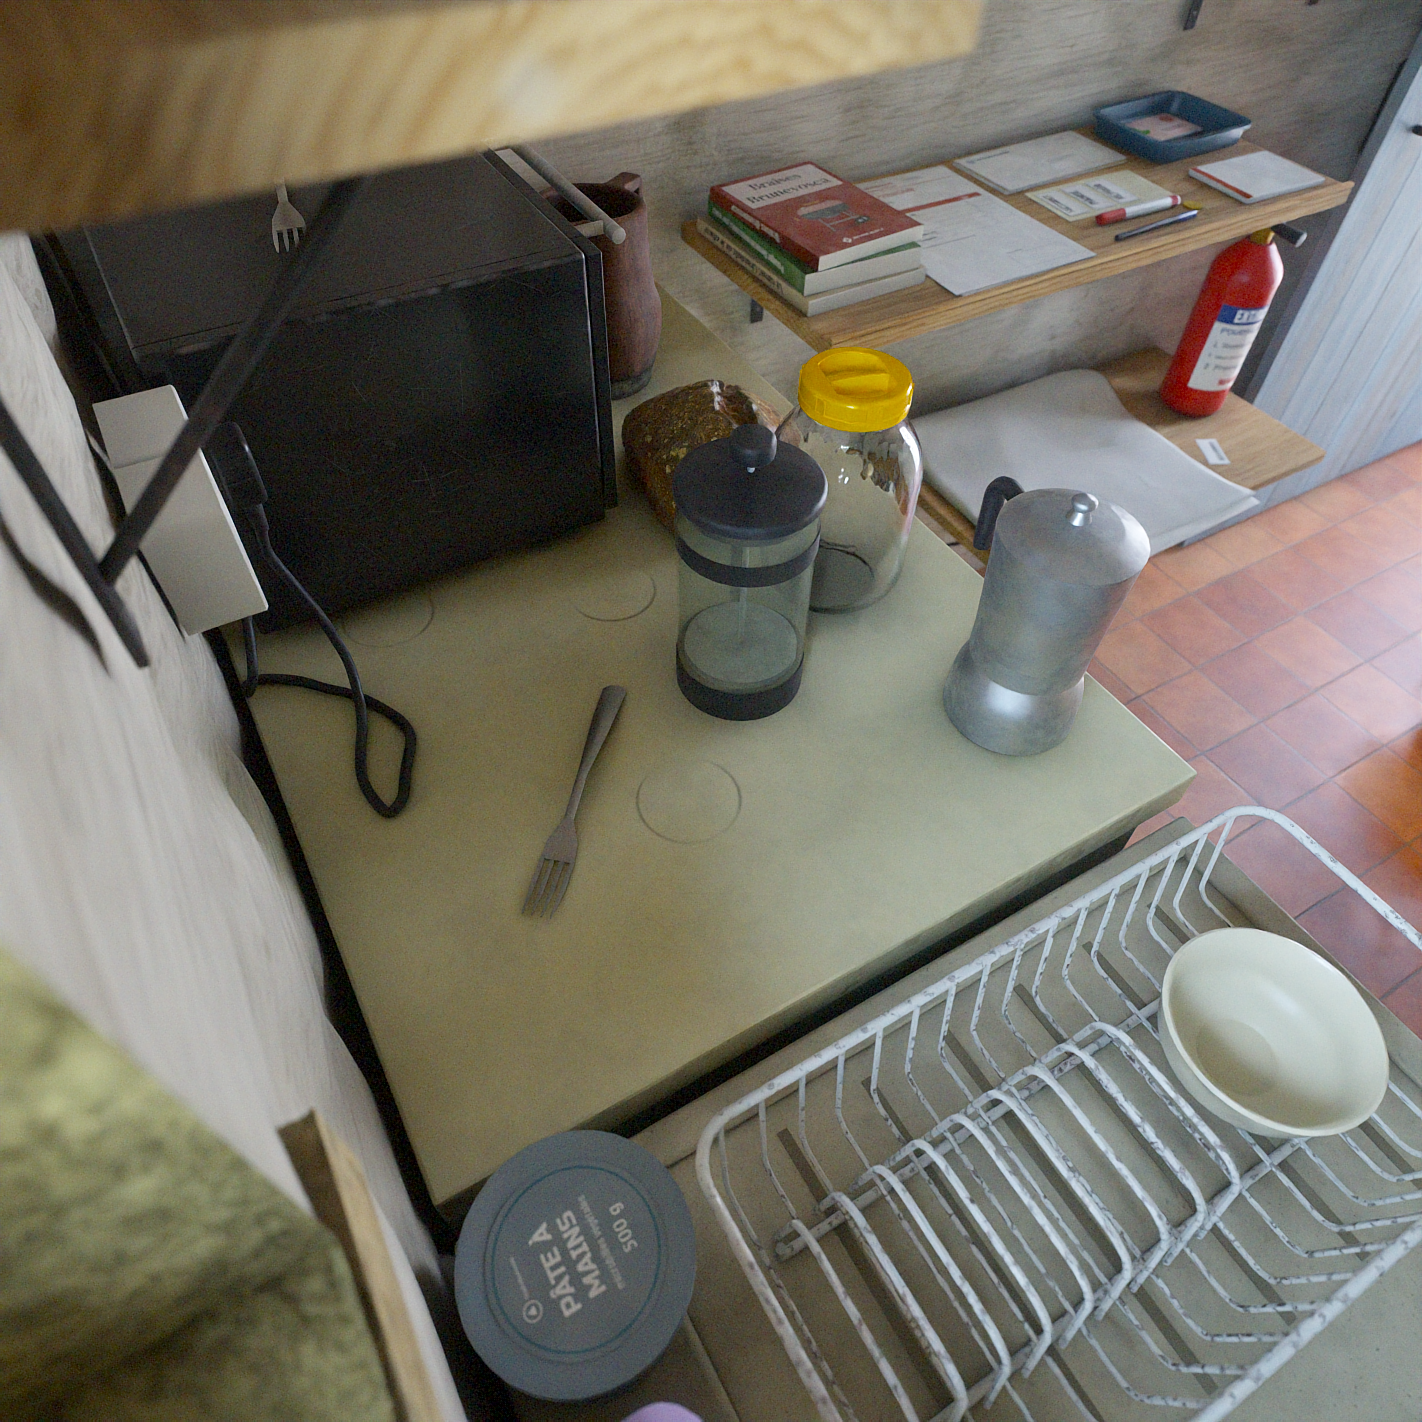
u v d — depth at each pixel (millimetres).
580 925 630
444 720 736
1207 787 1807
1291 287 2065
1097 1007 629
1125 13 1385
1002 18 1289
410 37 163
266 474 676
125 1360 251
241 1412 245
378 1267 288
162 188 160
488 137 180
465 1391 456
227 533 526
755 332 1420
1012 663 667
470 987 601
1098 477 1650
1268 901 674
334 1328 256
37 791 220
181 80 152
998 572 635
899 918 638
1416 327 2076
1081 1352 508
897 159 1347
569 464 802
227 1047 280
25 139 147
